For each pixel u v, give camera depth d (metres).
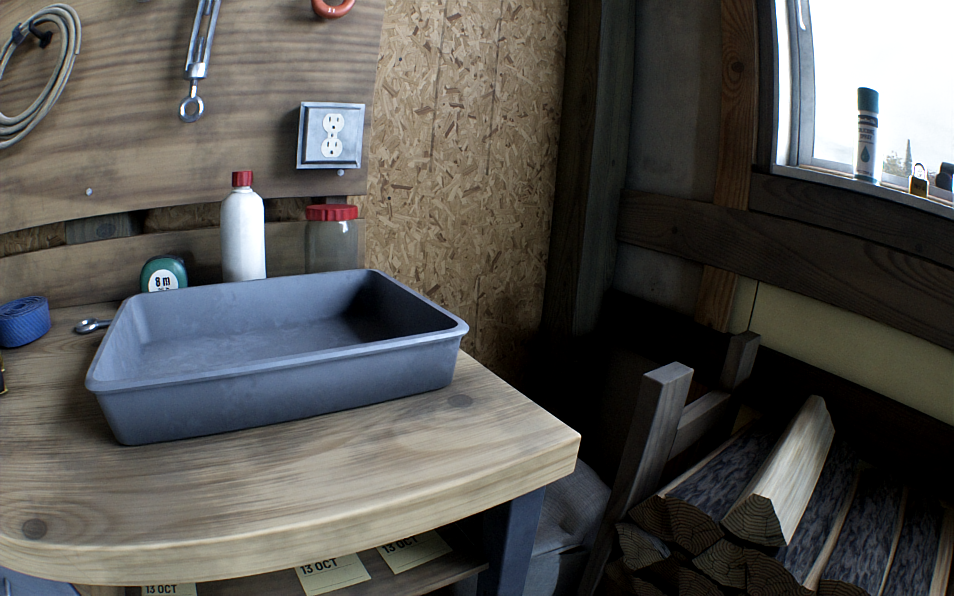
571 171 1.082
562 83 1.057
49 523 0.112
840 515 0.461
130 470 0.198
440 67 0.861
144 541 0.150
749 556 0.422
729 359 0.761
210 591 0.267
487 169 1.007
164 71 0.438
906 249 0.519
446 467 0.282
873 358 0.605
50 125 0.326
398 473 0.269
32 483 0.129
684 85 0.911
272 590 0.297
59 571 0.099
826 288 0.678
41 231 0.442
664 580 0.569
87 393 0.258
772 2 0.648
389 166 0.869
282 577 0.317
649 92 1.001
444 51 0.853
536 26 0.959
